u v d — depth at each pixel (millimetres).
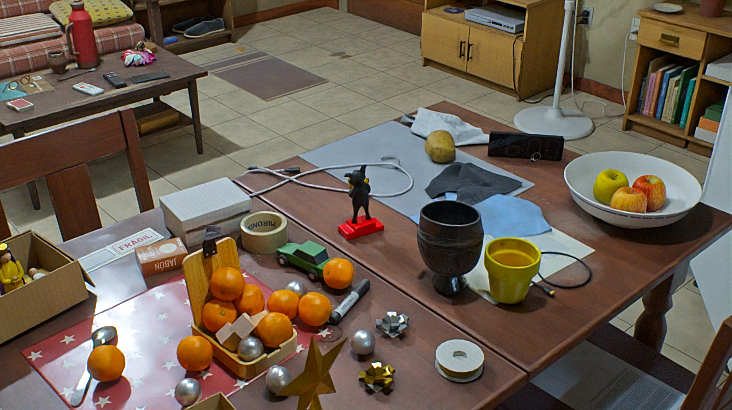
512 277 1365
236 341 1281
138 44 3489
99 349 1224
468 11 4295
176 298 1434
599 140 3786
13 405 1198
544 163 1915
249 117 4022
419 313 1397
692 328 2539
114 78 3298
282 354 1281
